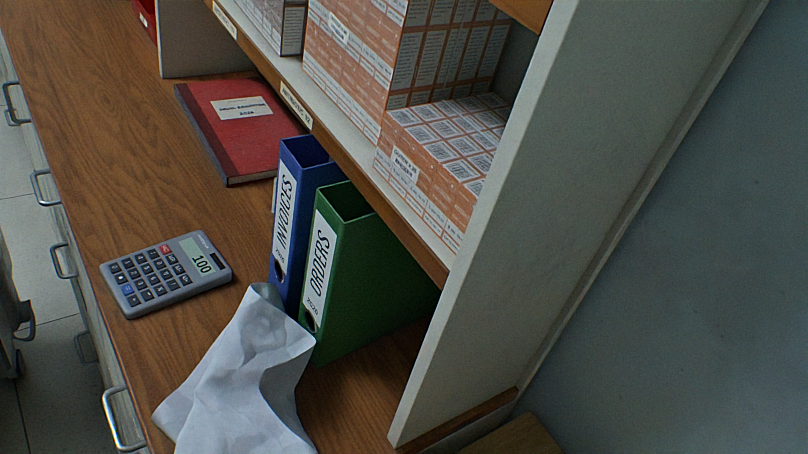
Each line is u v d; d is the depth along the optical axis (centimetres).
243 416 65.3
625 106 44.1
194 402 64.7
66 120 99.7
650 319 61.8
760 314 52.1
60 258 187.6
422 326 82.4
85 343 167.3
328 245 61.4
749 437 55.8
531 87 37.4
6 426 146.0
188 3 108.4
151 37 123.6
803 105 45.4
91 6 131.3
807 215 47.0
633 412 66.8
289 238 70.0
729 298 54.1
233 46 119.1
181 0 107.3
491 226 44.9
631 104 44.4
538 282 58.0
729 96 49.8
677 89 47.0
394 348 78.5
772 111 47.3
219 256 81.5
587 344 70.1
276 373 62.8
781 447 53.4
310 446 64.6
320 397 70.8
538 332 68.5
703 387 58.6
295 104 67.2
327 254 62.1
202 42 114.9
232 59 120.9
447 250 52.3
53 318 171.1
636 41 39.0
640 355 64.1
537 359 73.4
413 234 53.2
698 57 45.3
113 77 112.3
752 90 48.2
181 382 68.5
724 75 49.7
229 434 62.7
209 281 78.3
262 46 73.5
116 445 76.1
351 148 61.0
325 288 64.8
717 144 51.6
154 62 119.3
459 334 55.6
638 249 61.0
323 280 64.7
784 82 46.1
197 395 65.3
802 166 46.5
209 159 100.0
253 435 64.1
